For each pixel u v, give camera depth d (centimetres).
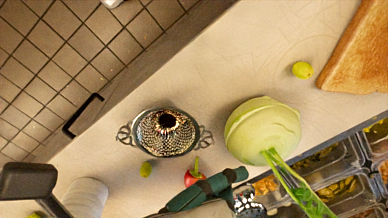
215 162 31.8
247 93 25.5
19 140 142.9
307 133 29.3
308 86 25.3
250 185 34.2
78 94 125.6
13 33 105.8
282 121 21.4
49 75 118.6
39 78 119.4
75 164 30.9
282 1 20.1
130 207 37.2
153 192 35.1
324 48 22.8
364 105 27.1
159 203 36.8
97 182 32.6
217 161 31.7
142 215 38.6
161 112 26.1
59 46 110.1
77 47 110.7
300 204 20.0
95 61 115.1
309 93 25.8
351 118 28.1
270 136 21.5
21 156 150.9
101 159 30.6
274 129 21.3
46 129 138.7
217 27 21.2
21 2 98.6
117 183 33.6
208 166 32.2
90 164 31.1
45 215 37.6
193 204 17.2
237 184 34.8
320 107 27.0
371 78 23.7
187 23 69.9
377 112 27.8
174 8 102.2
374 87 24.4
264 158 23.3
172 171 32.5
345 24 21.5
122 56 114.2
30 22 103.4
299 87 25.3
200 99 25.7
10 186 10.1
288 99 26.2
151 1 100.4
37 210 36.7
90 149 29.5
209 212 16.8
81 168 31.4
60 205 11.9
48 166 11.9
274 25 21.3
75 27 105.4
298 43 22.4
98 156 30.2
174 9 102.5
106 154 30.1
